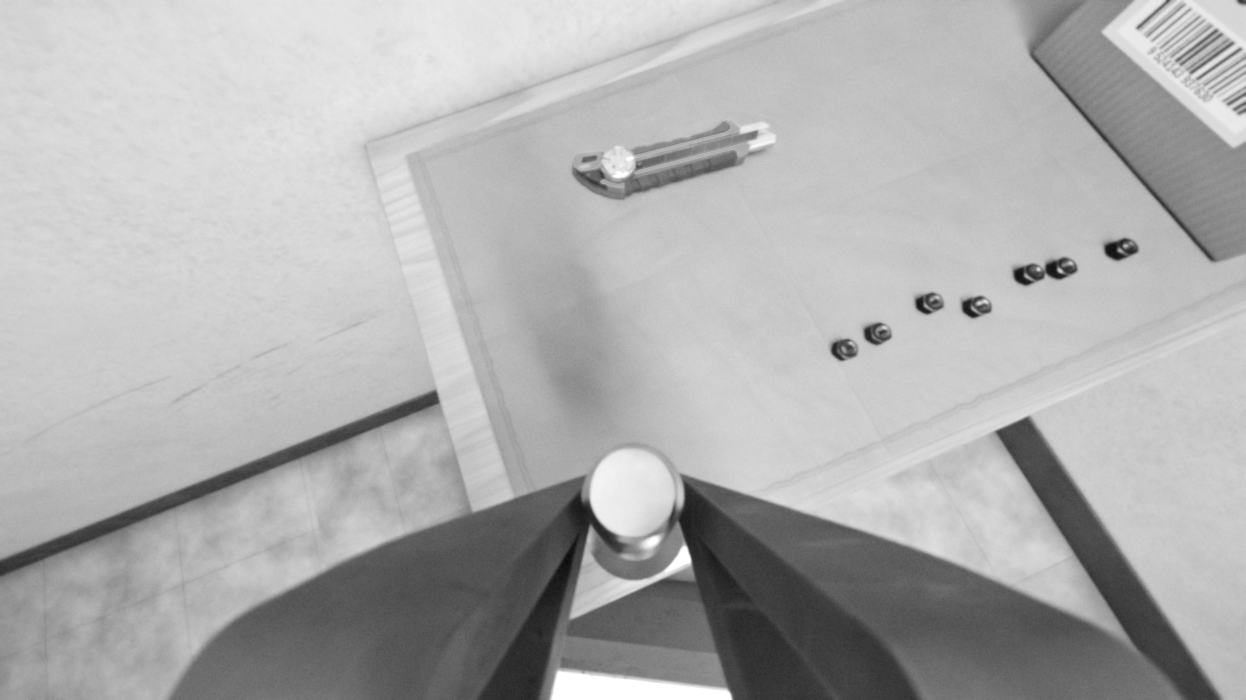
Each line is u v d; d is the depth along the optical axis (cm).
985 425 24.6
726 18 33.5
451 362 26.5
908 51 31.8
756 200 28.9
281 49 24.1
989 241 27.6
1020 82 30.9
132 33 21.1
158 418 57.0
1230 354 56.8
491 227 28.8
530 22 28.0
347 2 23.2
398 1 24.1
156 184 28.3
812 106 30.8
